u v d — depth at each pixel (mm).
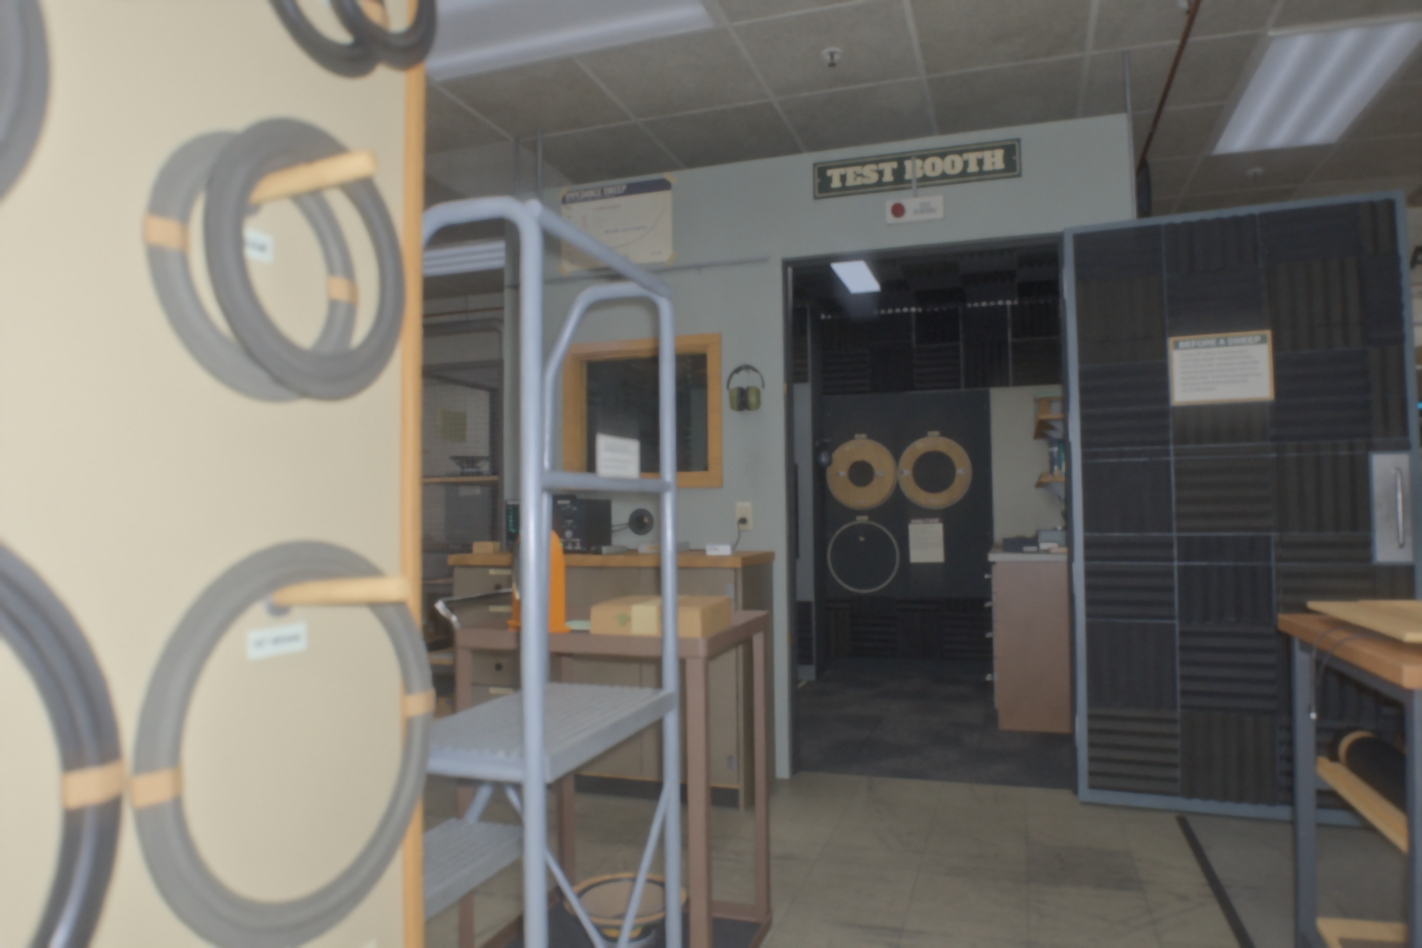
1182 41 2950
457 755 1117
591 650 1667
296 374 772
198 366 787
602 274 3870
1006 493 5663
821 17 3070
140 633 725
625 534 3814
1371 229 2823
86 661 635
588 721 1275
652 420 5345
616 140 4086
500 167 4391
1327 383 2875
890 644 5827
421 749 990
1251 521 2956
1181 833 2845
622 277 3865
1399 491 2755
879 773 3589
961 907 2356
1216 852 2675
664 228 3809
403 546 1050
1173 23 3089
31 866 631
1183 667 3029
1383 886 2376
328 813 922
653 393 5335
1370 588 2795
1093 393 3184
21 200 638
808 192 3622
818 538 5812
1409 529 2782
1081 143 3301
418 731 991
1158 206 5027
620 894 1929
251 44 847
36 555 645
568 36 3160
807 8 3012
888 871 2609
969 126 3966
